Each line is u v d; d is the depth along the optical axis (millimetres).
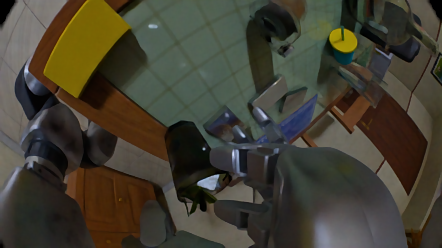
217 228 1357
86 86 113
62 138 134
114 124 183
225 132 314
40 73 61
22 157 324
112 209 828
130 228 856
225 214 124
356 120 689
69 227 79
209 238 1327
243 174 114
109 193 903
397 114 923
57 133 123
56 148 121
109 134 288
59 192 93
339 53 250
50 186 80
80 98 125
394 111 962
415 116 701
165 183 1833
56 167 112
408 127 766
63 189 114
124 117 186
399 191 629
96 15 65
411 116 755
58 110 131
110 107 162
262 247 85
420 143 569
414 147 637
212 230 1363
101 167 978
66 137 144
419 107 656
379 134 1019
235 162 116
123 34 98
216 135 307
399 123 876
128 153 1156
